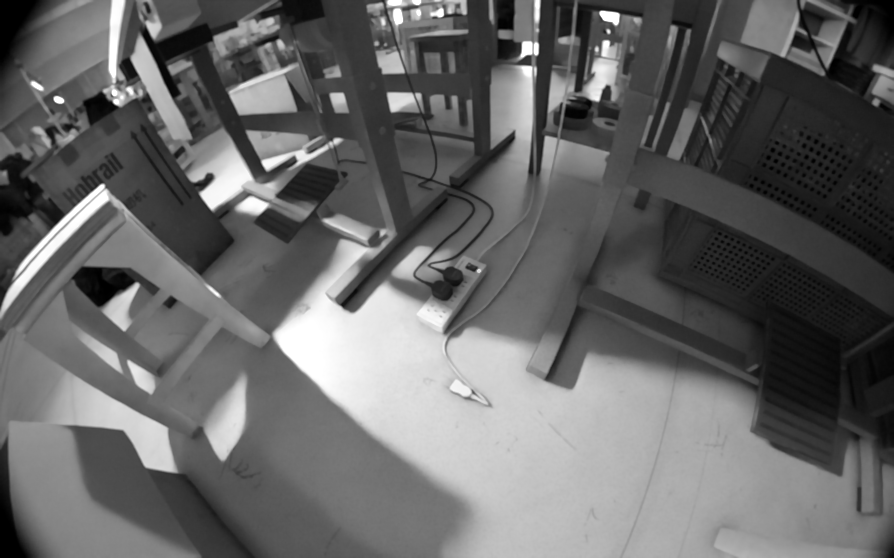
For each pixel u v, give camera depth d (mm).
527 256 740
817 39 802
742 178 385
